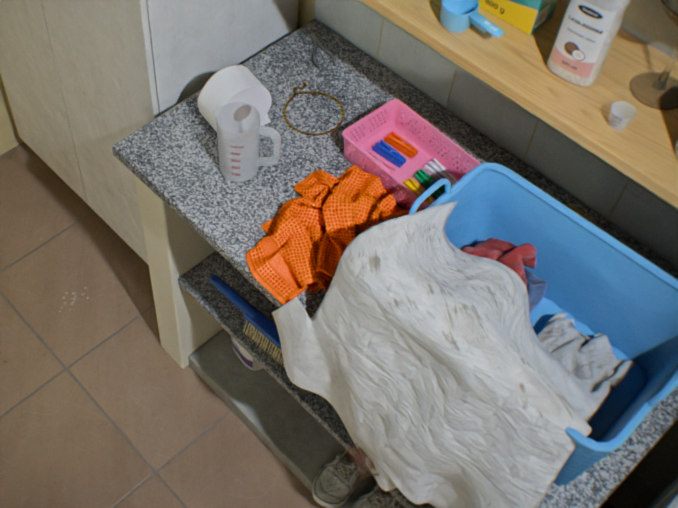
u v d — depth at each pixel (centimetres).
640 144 130.9
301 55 201.2
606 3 125.5
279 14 207.0
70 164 265.4
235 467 233.9
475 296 139.4
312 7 208.4
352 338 148.0
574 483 141.0
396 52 193.8
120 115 213.1
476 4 144.9
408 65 193.1
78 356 254.3
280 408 237.4
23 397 246.8
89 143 241.7
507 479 133.9
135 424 241.6
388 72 197.6
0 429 241.2
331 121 188.8
